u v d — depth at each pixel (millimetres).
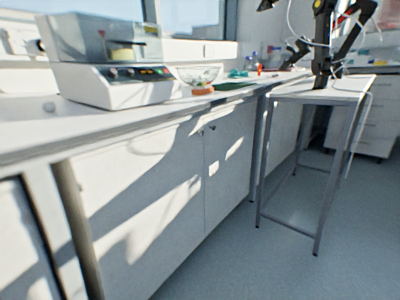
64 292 643
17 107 758
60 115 669
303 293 1085
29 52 973
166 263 1005
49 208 539
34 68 1052
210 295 1070
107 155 639
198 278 1144
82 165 592
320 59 1097
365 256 1280
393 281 1157
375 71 2036
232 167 1311
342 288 1114
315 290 1100
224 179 1265
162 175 839
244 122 1288
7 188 480
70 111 717
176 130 839
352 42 1377
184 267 1200
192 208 1066
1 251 505
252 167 1574
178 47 1589
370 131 2187
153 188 818
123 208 733
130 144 690
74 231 758
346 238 1390
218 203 1277
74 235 773
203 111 910
